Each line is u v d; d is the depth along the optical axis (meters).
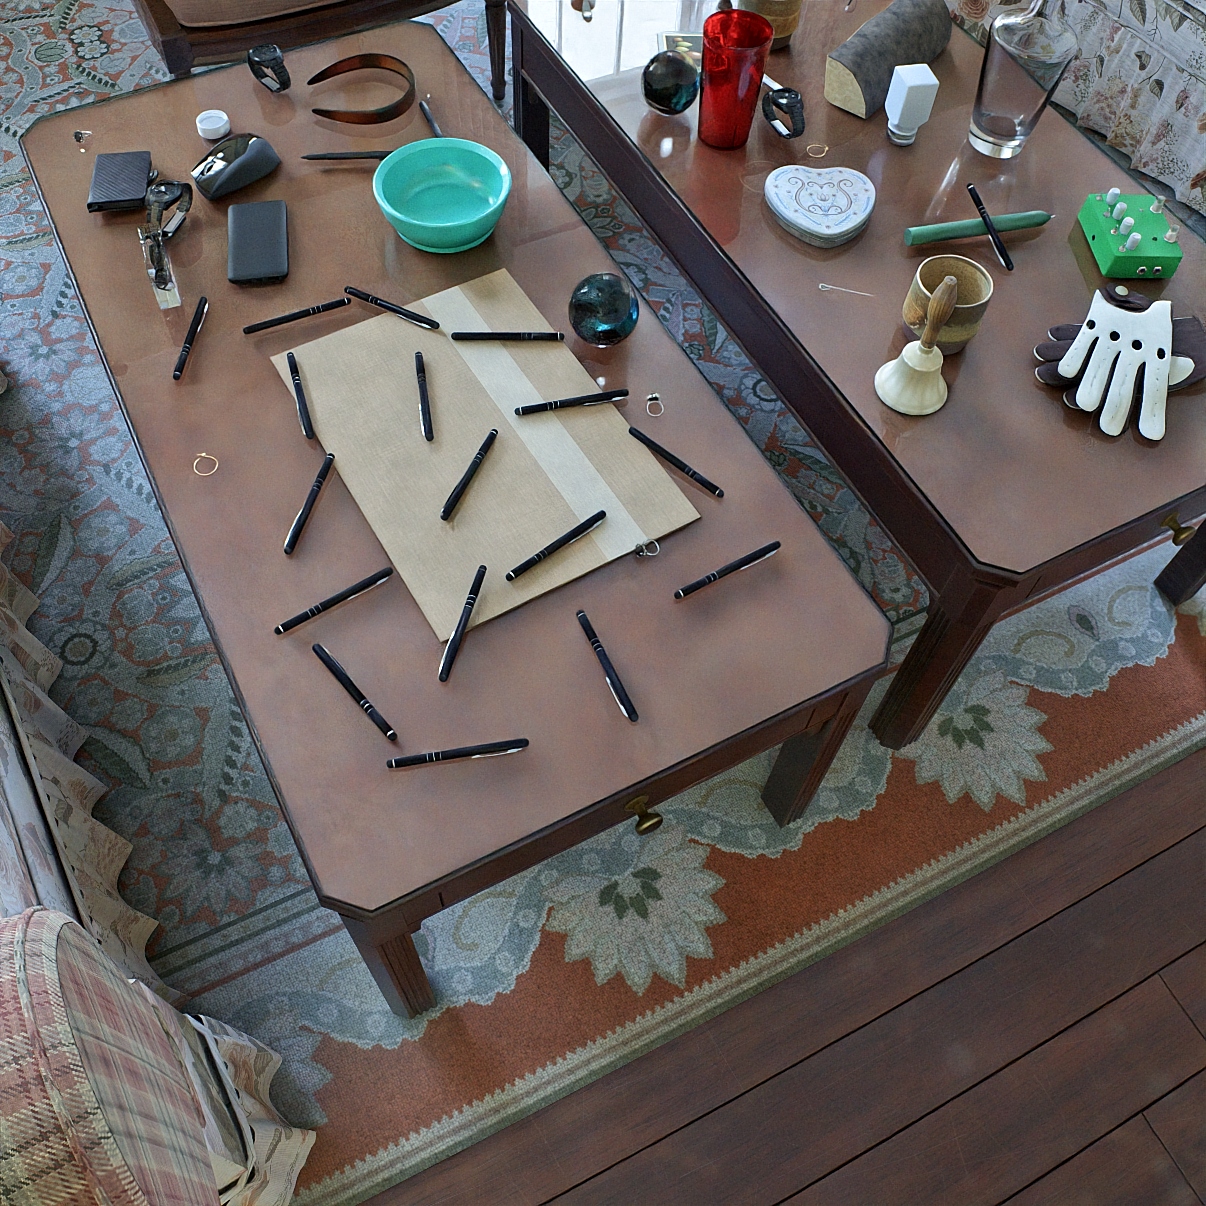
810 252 1.395
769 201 1.411
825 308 1.344
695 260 1.478
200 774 1.463
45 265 1.944
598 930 1.378
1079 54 2.191
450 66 1.570
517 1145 1.252
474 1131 1.253
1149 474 1.230
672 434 1.231
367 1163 1.231
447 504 1.148
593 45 1.610
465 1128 1.254
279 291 1.323
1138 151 2.160
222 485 1.172
